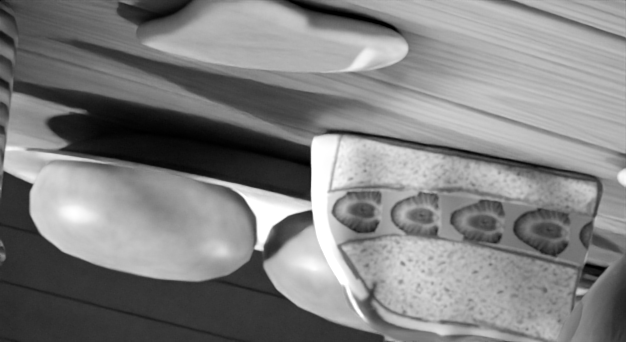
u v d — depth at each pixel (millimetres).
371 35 415
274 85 538
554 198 564
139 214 711
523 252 562
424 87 485
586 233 561
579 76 425
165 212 713
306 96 544
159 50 489
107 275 4336
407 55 449
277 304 4470
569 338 109
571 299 557
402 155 579
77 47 553
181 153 687
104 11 485
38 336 4273
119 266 741
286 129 620
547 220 563
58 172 728
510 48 413
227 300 4429
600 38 383
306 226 747
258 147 683
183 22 445
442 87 479
